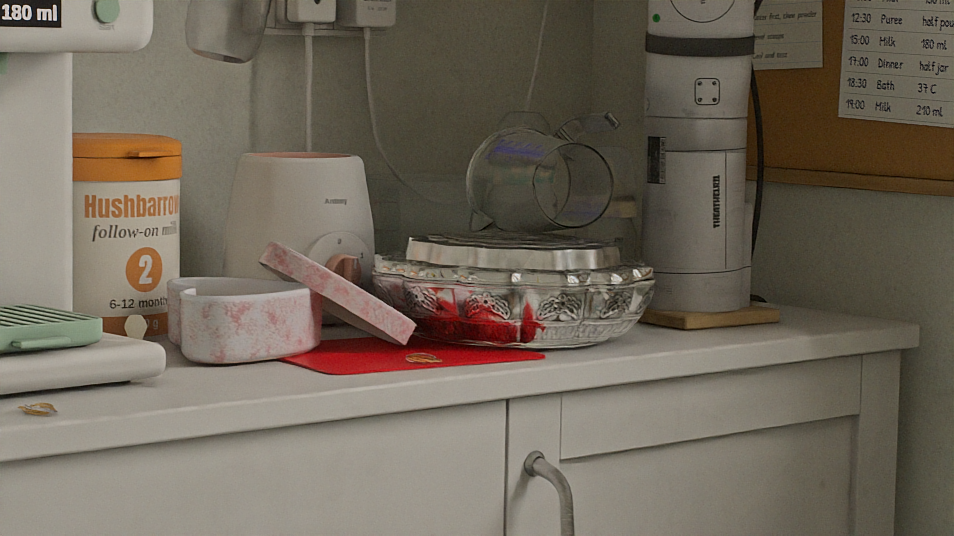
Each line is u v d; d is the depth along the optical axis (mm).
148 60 1965
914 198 2012
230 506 1508
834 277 2089
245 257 1873
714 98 1909
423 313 1743
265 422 1506
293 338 1677
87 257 1731
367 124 2135
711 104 1910
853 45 2038
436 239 1795
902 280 2028
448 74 2197
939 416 2004
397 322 1709
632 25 2277
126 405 1465
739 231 1943
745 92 1925
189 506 1486
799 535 1923
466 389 1625
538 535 1704
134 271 1743
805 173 2087
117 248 1734
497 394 1646
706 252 1923
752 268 2168
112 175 1725
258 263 1865
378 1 2044
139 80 1960
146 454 1459
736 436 1857
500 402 1665
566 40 2298
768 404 1869
